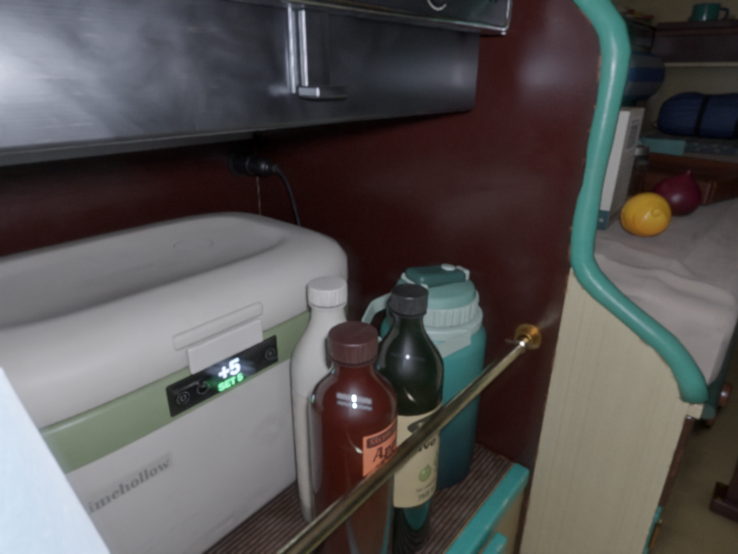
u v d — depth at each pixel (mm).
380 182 647
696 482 980
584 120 462
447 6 366
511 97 501
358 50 336
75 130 216
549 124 484
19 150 203
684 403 482
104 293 442
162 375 398
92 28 211
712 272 571
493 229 558
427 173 595
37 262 506
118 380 371
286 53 291
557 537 632
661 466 515
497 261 567
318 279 467
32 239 587
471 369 533
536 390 583
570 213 496
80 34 209
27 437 64
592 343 525
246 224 633
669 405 492
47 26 199
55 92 207
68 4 203
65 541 67
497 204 546
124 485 404
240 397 477
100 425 370
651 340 479
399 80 377
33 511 61
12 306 416
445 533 535
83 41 210
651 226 652
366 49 342
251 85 279
